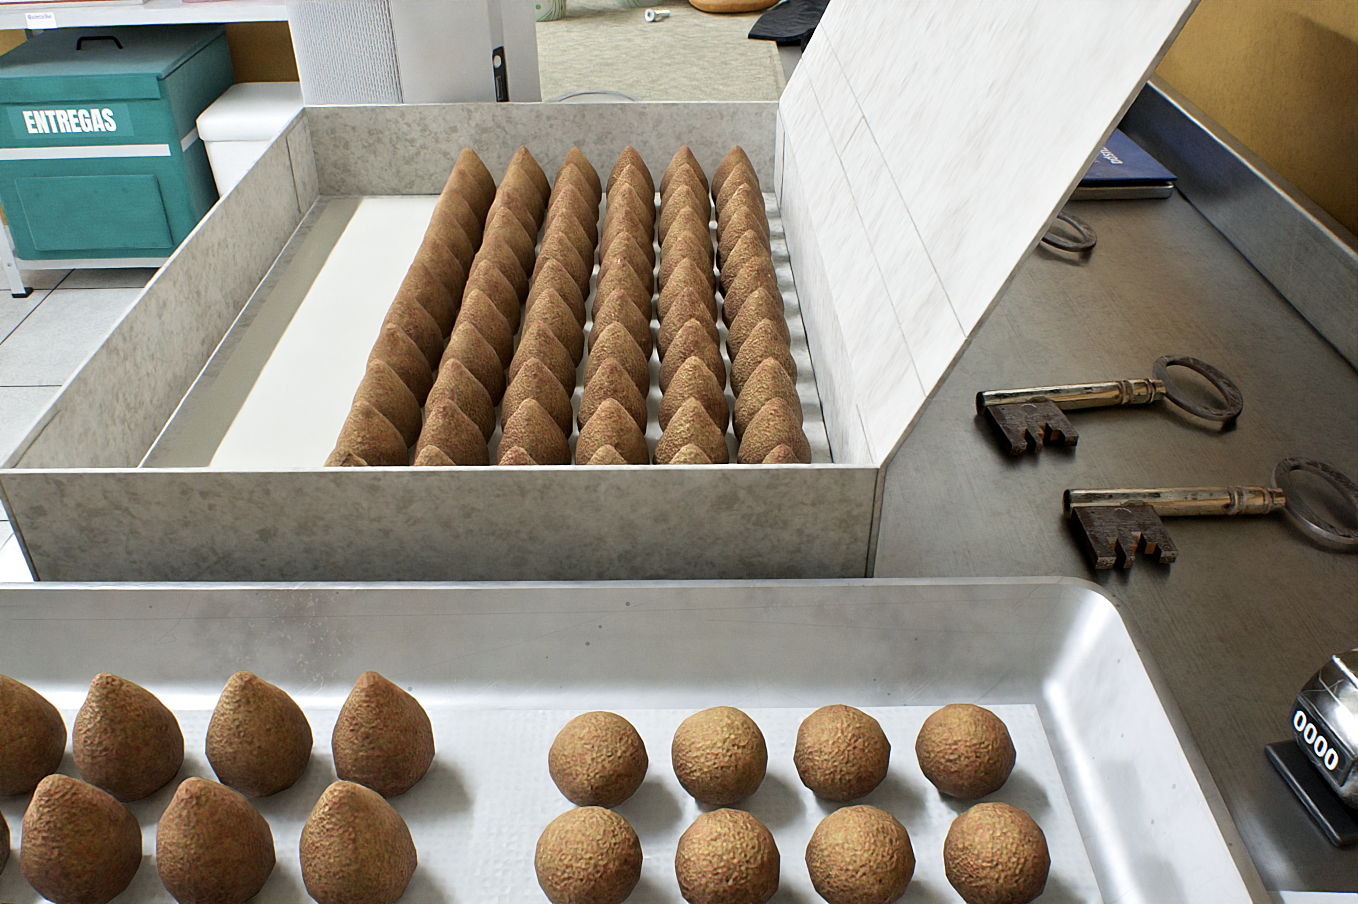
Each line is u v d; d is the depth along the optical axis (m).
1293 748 0.358
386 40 0.700
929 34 0.494
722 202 0.678
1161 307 0.623
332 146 0.732
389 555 0.405
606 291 0.565
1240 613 0.417
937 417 0.529
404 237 0.692
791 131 0.663
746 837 0.300
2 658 0.379
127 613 0.377
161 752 0.334
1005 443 0.504
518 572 0.409
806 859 0.311
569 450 0.469
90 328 2.485
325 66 0.736
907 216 0.442
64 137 2.386
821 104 0.622
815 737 0.333
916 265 0.417
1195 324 0.607
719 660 0.382
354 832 0.294
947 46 0.467
